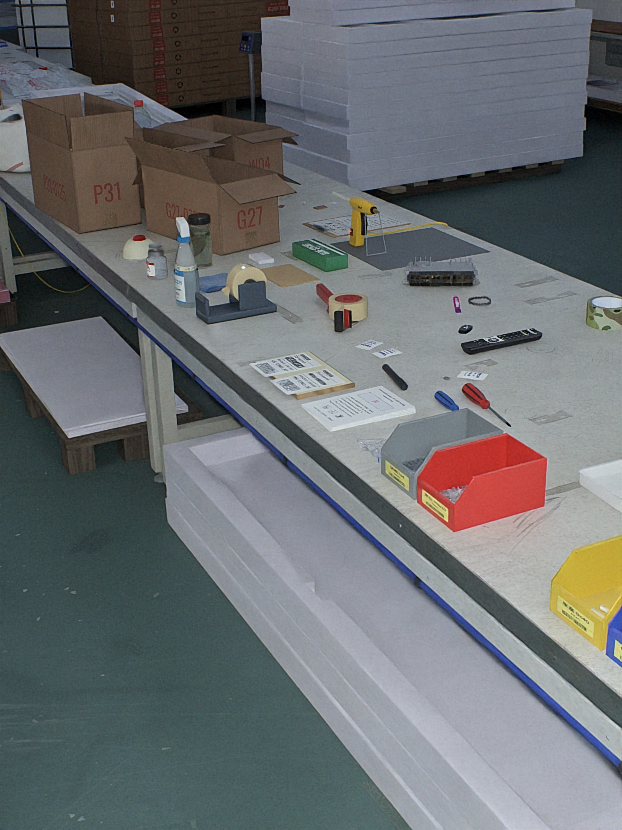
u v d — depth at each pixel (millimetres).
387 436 2467
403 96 7187
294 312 3231
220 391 2999
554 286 3380
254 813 2451
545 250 6298
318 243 3711
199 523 3333
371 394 2655
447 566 2037
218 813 2454
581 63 7796
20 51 9771
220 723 2729
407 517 2142
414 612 2787
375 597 2853
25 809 2478
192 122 4856
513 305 3232
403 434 2294
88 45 10634
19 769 2596
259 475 3482
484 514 2102
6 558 3457
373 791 2503
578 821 2133
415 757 2318
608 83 9945
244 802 2483
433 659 2612
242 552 3039
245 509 3132
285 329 3104
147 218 4073
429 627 2728
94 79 10691
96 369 4420
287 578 2806
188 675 2905
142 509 3717
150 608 3189
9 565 3419
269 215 3838
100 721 2747
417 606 2811
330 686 2661
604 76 10288
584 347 2917
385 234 3958
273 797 2495
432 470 2177
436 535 2077
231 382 2863
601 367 2790
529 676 1888
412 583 2906
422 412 2576
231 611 3165
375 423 2530
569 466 2312
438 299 3299
